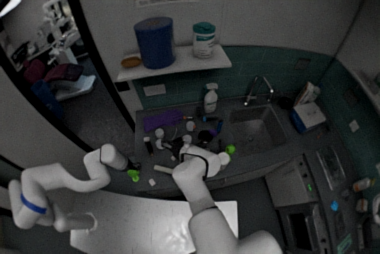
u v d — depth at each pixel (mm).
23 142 567
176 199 1569
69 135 1235
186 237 634
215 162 418
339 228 562
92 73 2815
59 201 824
